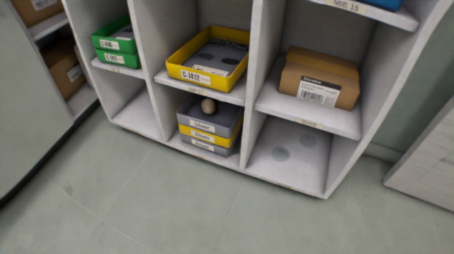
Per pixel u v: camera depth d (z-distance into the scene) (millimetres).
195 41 704
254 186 813
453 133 513
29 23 697
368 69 555
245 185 816
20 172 674
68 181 788
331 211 735
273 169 752
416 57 305
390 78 382
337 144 716
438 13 251
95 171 832
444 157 584
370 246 628
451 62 517
